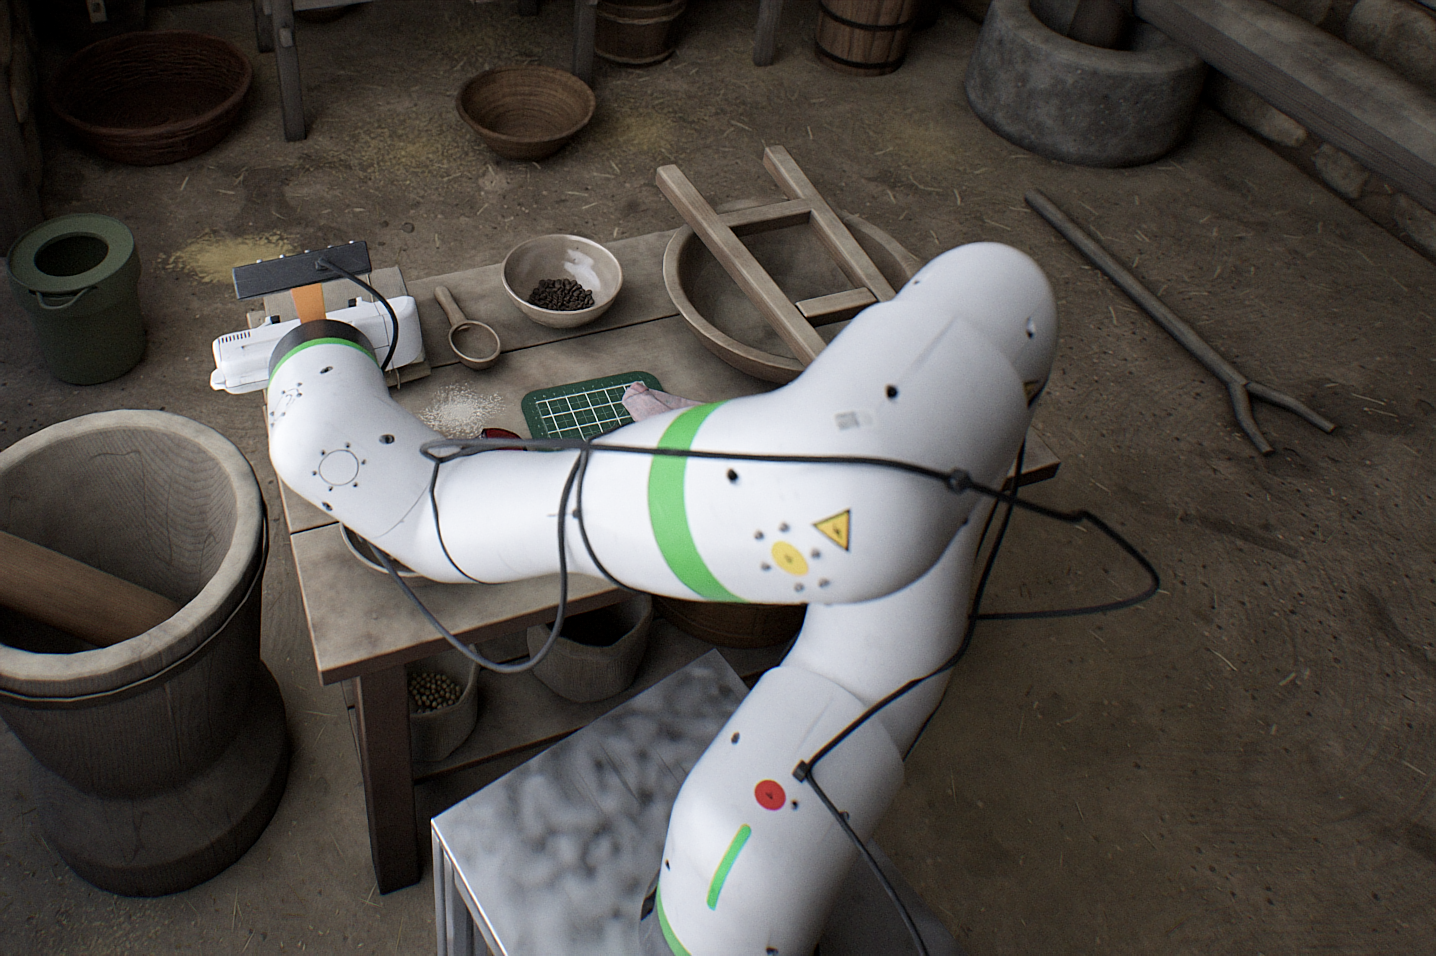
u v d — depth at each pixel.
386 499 0.950
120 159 2.860
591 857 1.101
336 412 0.935
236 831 1.567
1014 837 1.673
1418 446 2.280
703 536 0.702
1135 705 1.838
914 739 0.980
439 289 1.626
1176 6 2.699
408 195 2.813
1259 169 3.007
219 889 1.587
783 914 0.869
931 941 1.053
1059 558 2.050
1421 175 2.228
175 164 2.881
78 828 1.508
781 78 3.288
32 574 1.345
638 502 0.745
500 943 1.041
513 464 0.917
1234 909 1.606
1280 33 2.502
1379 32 2.738
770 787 0.901
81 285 2.147
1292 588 2.016
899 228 2.770
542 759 1.173
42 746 1.359
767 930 0.881
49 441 1.469
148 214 2.726
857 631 0.942
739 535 0.679
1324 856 1.665
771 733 0.941
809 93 3.230
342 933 1.549
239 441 2.201
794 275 1.663
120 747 1.352
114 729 1.319
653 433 0.768
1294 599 1.999
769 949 0.906
